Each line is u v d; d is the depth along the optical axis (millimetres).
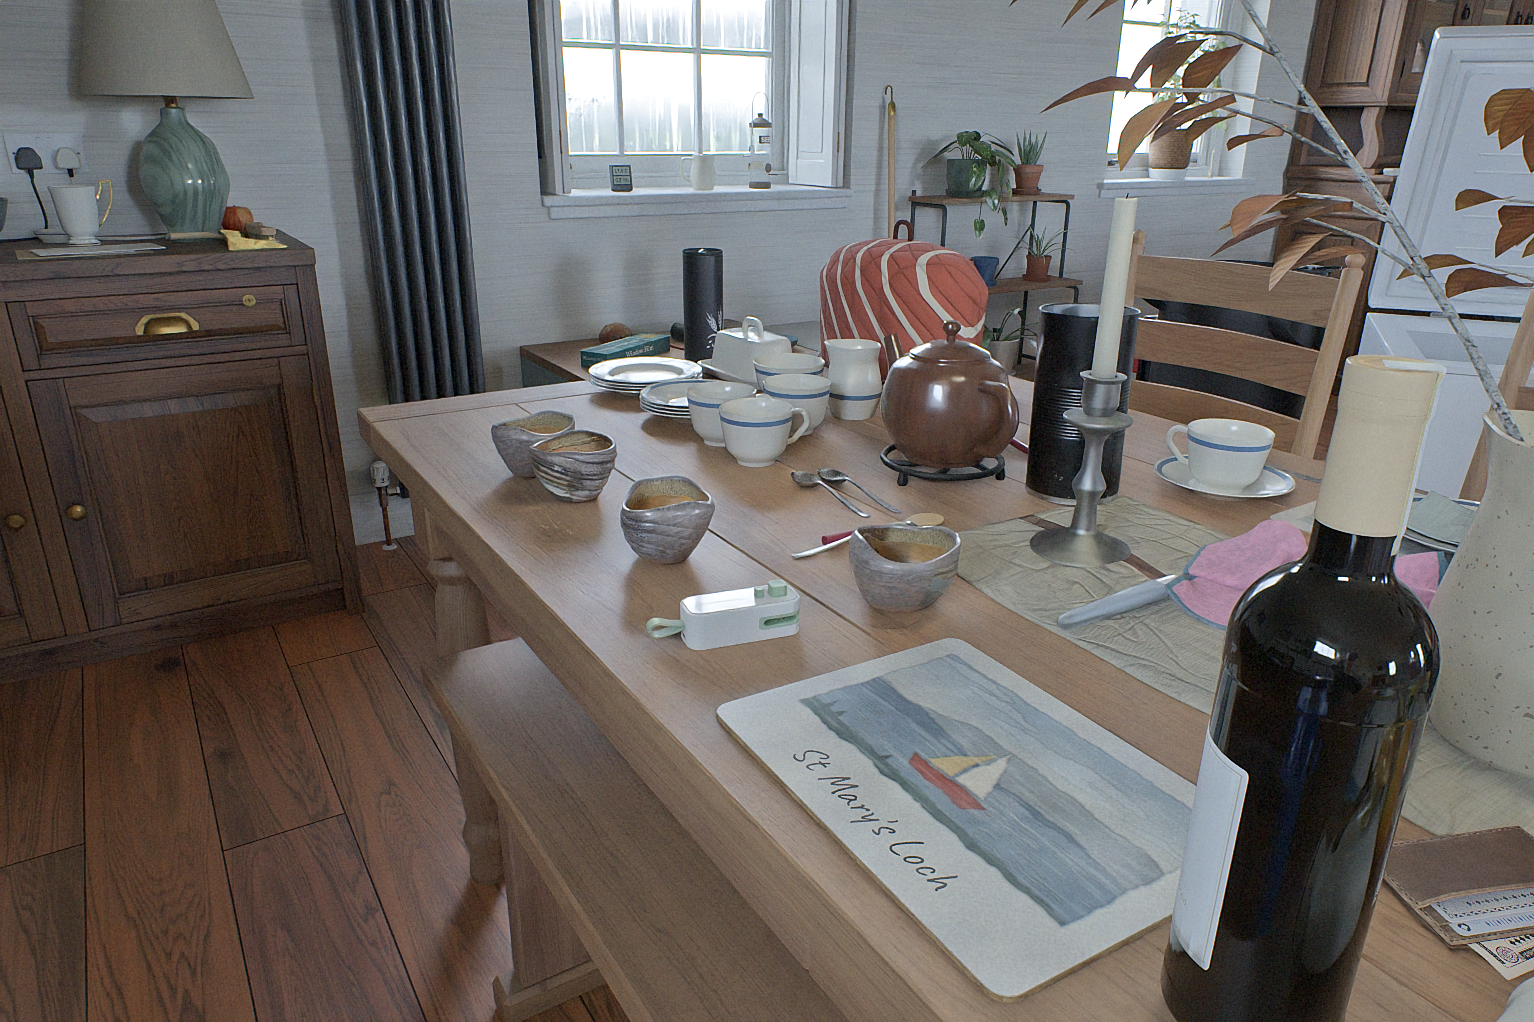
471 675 1346
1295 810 389
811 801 601
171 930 1531
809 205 3390
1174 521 1045
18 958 1476
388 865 1669
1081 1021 461
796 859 561
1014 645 795
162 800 1822
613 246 3085
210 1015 1386
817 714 690
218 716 2080
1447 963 495
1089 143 4008
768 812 599
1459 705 651
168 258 2054
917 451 1132
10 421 2018
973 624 828
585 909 948
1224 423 1155
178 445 2192
